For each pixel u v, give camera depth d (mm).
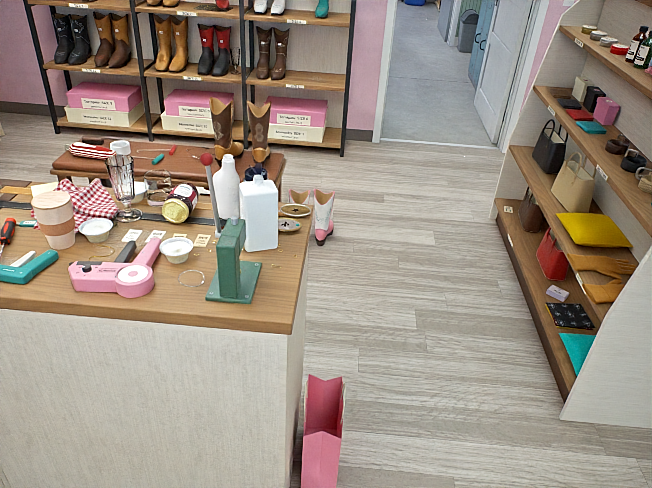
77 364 1355
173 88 4275
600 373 1992
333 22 3587
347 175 3872
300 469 1906
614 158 2171
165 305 1249
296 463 1924
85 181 3582
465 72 6292
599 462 1997
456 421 2117
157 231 1504
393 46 7150
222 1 3677
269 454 1508
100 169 2770
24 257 1343
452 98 5464
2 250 1365
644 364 1951
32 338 1314
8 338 1321
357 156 4155
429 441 2032
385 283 2834
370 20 3893
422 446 2012
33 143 4029
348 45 3662
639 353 1924
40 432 1528
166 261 1392
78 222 1517
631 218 2283
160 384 1375
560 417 2152
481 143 4511
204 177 2753
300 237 1522
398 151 4278
